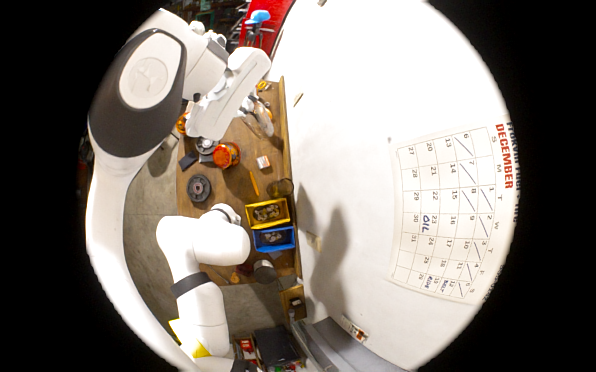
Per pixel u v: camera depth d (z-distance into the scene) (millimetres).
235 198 568
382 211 208
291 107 589
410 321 72
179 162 449
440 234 95
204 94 111
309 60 377
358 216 267
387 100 166
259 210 593
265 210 595
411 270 127
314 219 457
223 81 140
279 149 684
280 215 647
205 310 103
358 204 267
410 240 145
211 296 135
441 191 101
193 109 133
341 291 302
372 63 161
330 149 348
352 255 278
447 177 91
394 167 180
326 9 167
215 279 456
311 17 266
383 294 167
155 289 539
